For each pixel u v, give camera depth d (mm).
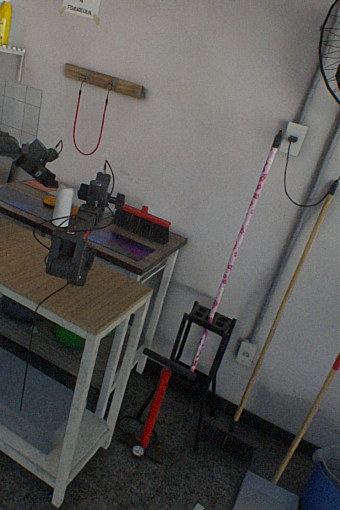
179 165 1892
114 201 1422
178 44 1751
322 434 1956
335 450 1713
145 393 2115
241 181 1795
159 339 2200
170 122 1856
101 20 1862
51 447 1494
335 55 1526
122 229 1841
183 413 2058
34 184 2079
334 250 1714
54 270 1053
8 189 1917
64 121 2082
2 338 2215
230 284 1945
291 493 1688
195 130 1819
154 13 1757
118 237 1733
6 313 2071
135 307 1360
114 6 1820
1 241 1485
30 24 2015
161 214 1997
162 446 1841
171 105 1834
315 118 1612
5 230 1576
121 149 1993
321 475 1606
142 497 1588
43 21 1982
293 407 1982
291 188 1718
